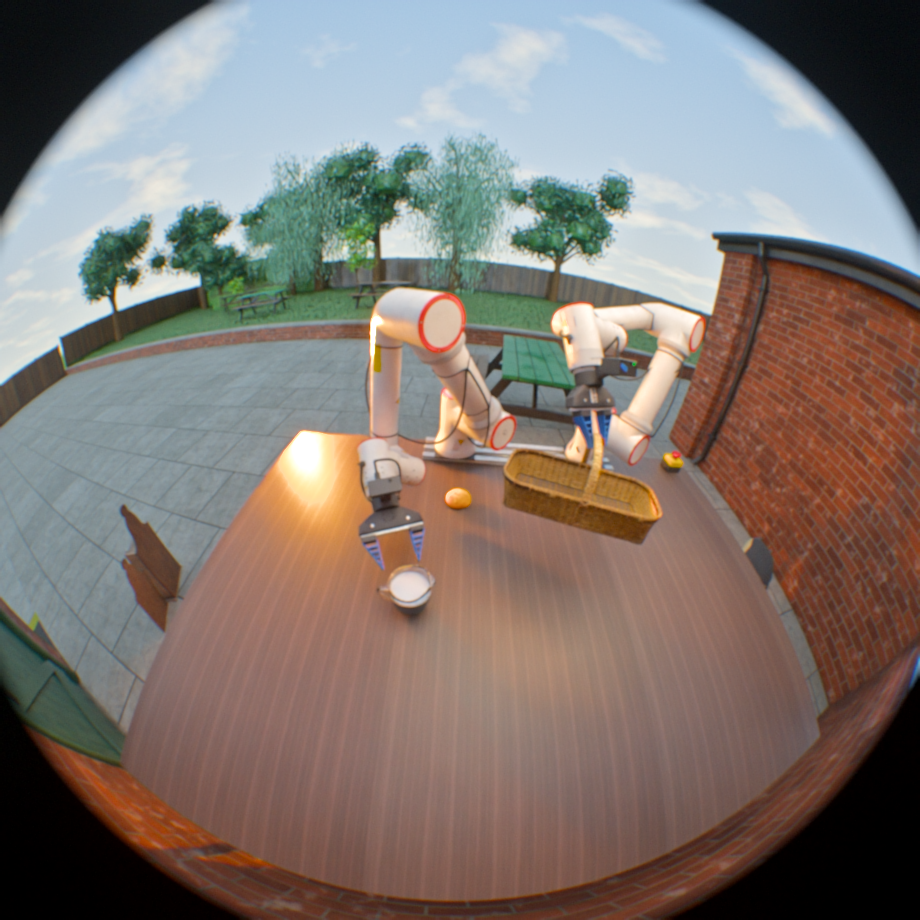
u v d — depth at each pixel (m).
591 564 0.706
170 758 0.176
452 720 0.399
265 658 0.439
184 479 2.010
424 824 0.226
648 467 1.097
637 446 0.826
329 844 0.160
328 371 4.241
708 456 2.576
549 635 0.548
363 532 0.604
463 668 0.487
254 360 4.784
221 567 0.590
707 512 0.873
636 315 0.756
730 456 2.236
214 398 3.384
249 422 2.879
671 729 0.329
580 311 0.543
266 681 0.400
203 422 2.830
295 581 0.606
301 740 0.323
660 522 0.835
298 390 3.625
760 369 1.800
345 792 0.258
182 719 0.262
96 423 2.662
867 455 0.682
